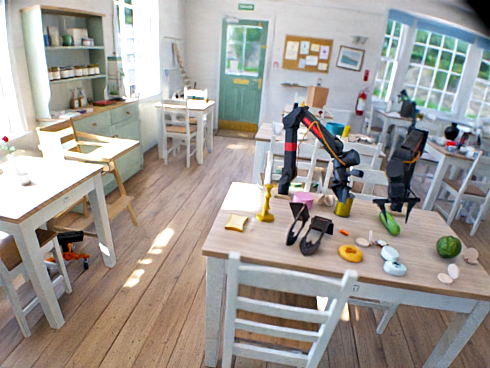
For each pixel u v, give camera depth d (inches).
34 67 82.31
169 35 181.88
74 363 56.42
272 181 99.20
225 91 223.87
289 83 207.41
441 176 116.50
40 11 73.33
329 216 54.40
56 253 65.79
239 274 33.51
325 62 198.93
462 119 208.70
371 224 52.88
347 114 211.45
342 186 48.27
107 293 74.08
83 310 68.56
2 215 47.04
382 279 39.48
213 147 193.25
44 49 79.22
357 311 74.47
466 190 109.11
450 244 42.50
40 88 85.58
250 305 36.54
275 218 52.31
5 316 64.14
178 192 129.25
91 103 115.16
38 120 91.00
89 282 76.98
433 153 122.50
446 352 45.07
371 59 191.77
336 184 48.56
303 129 120.16
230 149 191.78
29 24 75.51
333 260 42.51
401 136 210.25
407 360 61.91
